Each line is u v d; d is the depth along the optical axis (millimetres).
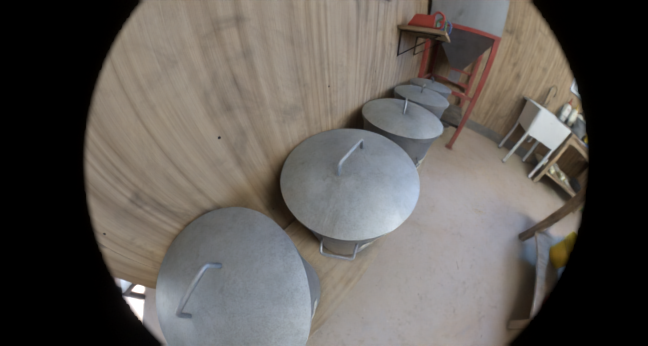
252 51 256
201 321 111
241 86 280
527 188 989
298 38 319
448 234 839
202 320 113
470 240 775
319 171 350
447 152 1465
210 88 228
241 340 110
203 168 285
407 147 535
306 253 624
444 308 512
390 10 524
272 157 457
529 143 1211
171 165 217
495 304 415
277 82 346
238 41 221
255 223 268
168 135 194
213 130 273
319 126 573
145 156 164
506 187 1050
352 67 548
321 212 287
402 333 461
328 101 543
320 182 329
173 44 131
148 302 336
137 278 146
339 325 525
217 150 300
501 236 731
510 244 662
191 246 205
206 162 287
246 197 436
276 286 185
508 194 987
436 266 702
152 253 200
